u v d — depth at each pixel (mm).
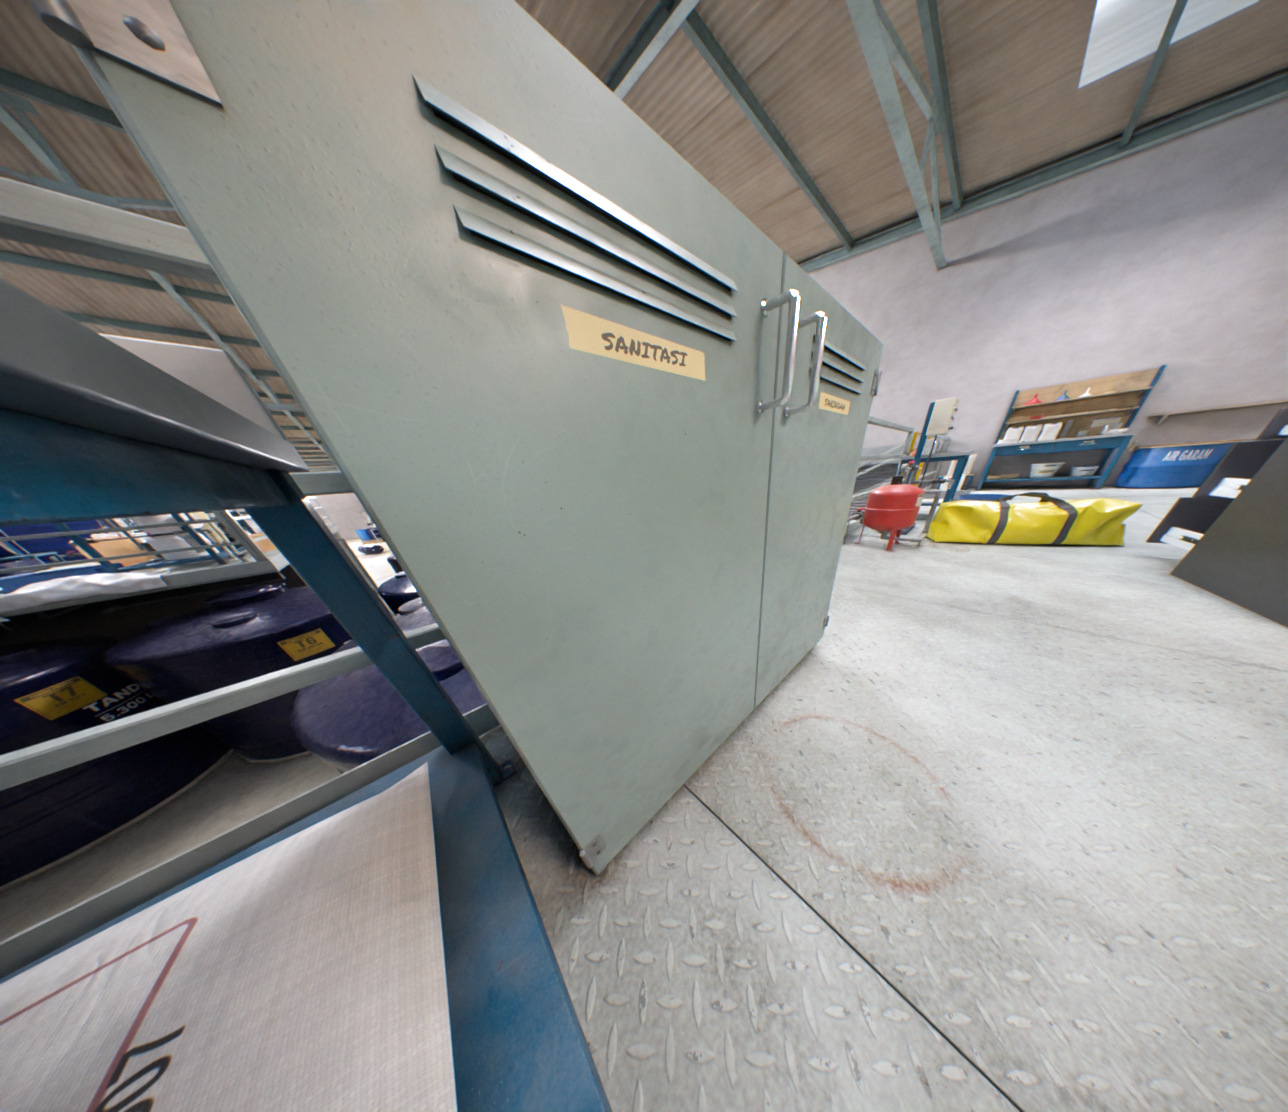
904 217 4064
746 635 475
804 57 2413
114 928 245
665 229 194
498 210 137
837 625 1012
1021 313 3770
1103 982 303
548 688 236
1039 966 316
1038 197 3384
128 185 3046
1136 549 1506
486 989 250
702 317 234
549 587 211
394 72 108
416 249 124
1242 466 1109
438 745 606
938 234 3653
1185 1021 280
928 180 3488
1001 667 756
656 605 299
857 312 4835
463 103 121
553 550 205
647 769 382
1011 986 305
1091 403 3665
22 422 89
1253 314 2873
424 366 135
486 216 135
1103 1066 262
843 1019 294
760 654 544
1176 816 432
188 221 92
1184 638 812
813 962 329
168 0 80
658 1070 276
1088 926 339
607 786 332
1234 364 3023
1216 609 936
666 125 2937
